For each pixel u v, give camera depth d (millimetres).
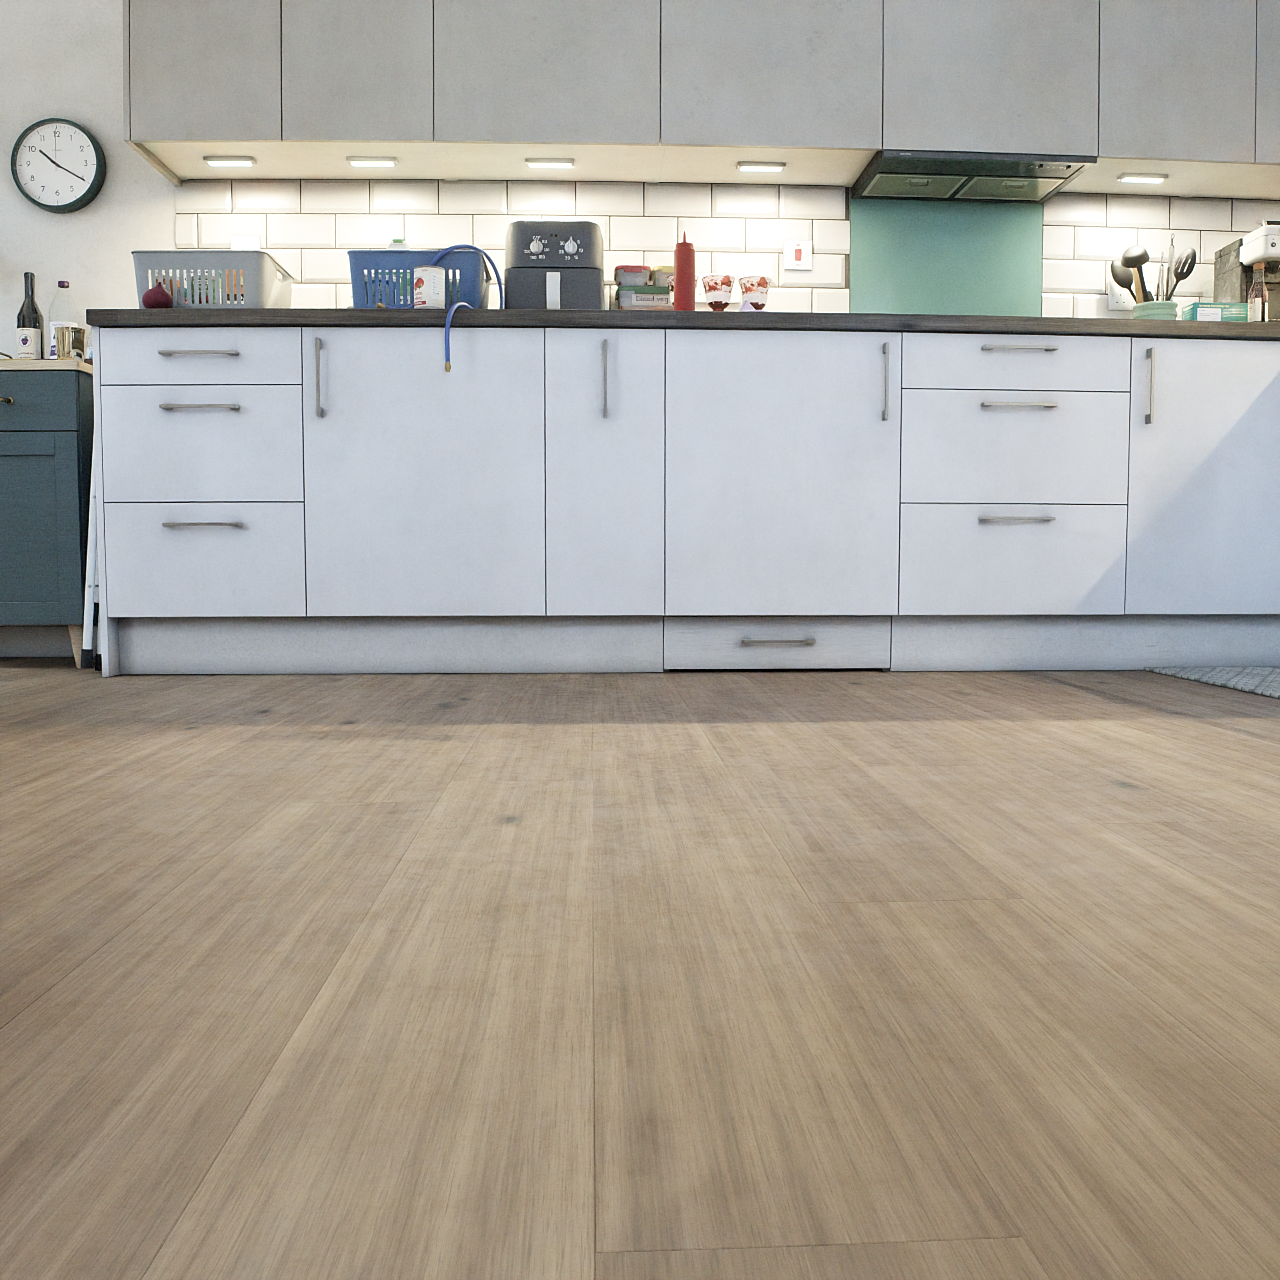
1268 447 2912
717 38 2972
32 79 3264
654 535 2855
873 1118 608
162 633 2879
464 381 2803
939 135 3019
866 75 2998
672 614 2872
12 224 3293
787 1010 756
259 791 1457
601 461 2834
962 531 2891
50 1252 481
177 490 2790
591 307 3052
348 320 2756
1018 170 3132
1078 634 2993
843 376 2846
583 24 2953
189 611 2814
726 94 2985
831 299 3417
